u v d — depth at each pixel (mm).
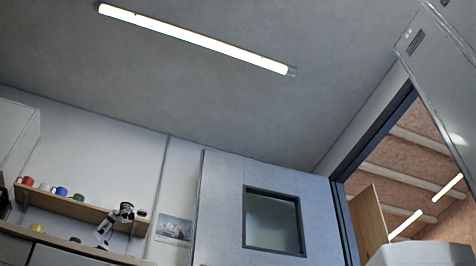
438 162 6086
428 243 1206
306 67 2660
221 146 3225
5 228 1458
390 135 5662
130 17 2342
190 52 2596
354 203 3135
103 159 2688
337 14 2366
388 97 2572
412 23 1712
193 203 2725
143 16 2378
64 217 2227
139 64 2668
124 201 2503
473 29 1287
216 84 2781
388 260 1140
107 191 2505
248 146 3219
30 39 2512
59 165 2489
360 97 2829
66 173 2468
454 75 1346
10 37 2494
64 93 2856
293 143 3184
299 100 2867
